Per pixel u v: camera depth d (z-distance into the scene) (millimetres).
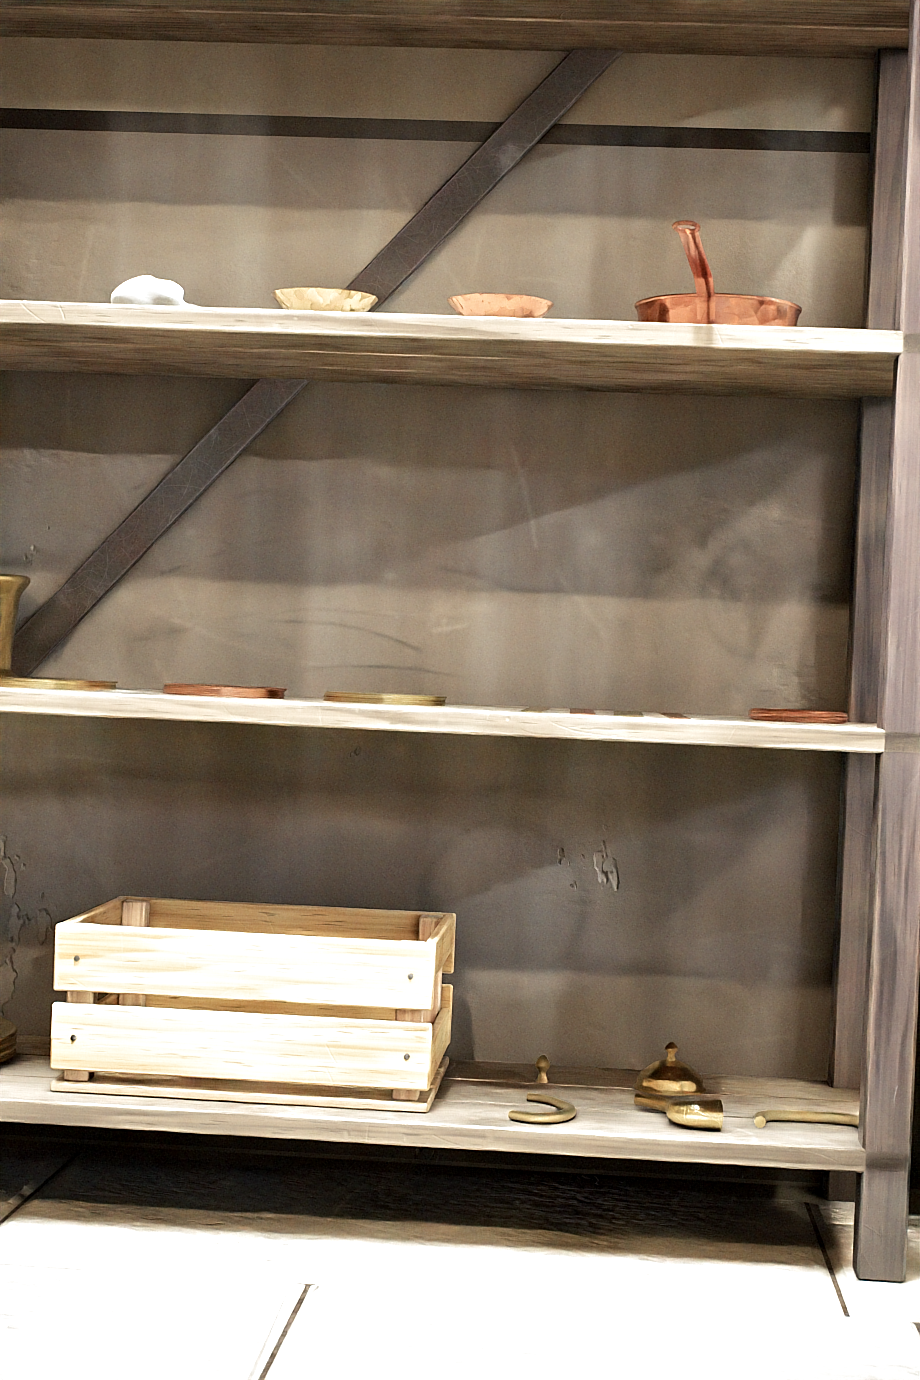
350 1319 1911
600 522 2477
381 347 2204
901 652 2100
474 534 2487
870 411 2410
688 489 2471
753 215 2465
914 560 2099
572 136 2478
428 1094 2221
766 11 2293
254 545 2503
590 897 2479
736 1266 2139
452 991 2490
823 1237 2279
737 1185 2459
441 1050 2334
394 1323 1905
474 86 2485
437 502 2489
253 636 2504
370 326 2132
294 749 2501
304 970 2179
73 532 2517
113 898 2515
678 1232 2260
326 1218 2253
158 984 2189
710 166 2468
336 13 2368
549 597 2481
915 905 2100
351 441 2495
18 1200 2282
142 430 2511
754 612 2466
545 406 2481
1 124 2521
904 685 2100
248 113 2502
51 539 2519
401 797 2493
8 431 2521
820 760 2462
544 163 2480
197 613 2508
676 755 2472
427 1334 1878
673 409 2471
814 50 2427
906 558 2099
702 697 2470
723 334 2110
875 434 2410
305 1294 1997
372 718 2134
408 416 2491
